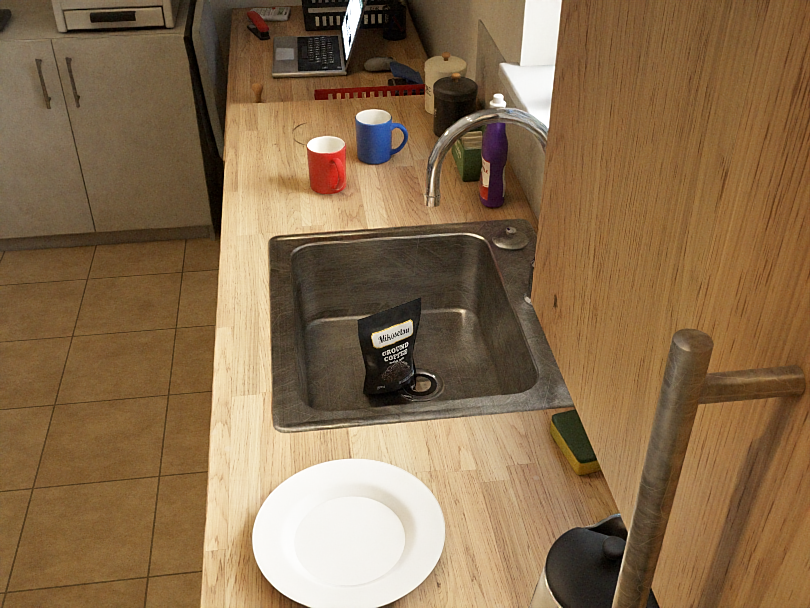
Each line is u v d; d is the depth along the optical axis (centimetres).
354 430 130.5
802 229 27.2
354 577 109.2
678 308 36.7
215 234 343.8
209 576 110.0
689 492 37.0
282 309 153.6
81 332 295.9
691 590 37.6
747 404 31.5
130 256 332.6
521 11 180.7
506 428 130.9
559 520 117.2
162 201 326.8
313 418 132.1
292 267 167.9
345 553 112.1
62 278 320.9
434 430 130.5
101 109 303.7
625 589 32.8
